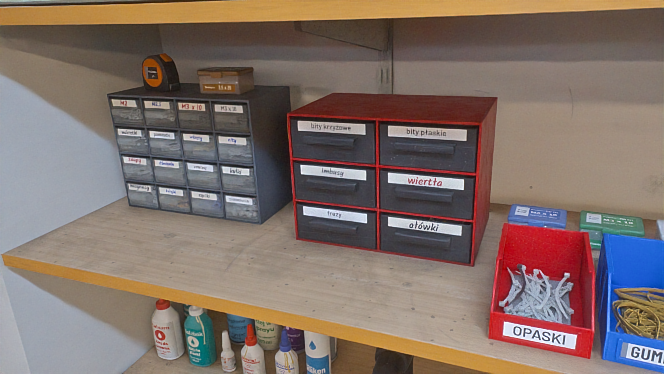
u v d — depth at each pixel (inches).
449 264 29.67
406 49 37.38
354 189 29.89
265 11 20.67
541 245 27.35
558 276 27.59
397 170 32.70
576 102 34.27
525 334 22.42
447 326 24.14
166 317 44.45
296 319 25.62
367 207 30.66
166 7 22.41
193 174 37.85
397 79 38.39
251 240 33.71
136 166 39.08
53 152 36.70
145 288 29.24
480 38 35.21
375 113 29.56
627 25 31.80
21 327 35.87
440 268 29.27
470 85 36.50
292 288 27.85
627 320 23.38
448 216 28.73
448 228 28.96
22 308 35.78
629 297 24.71
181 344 45.96
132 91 38.16
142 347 47.18
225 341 43.06
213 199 36.77
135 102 39.84
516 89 35.42
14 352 36.83
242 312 26.91
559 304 24.19
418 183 28.74
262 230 35.12
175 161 40.33
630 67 32.46
